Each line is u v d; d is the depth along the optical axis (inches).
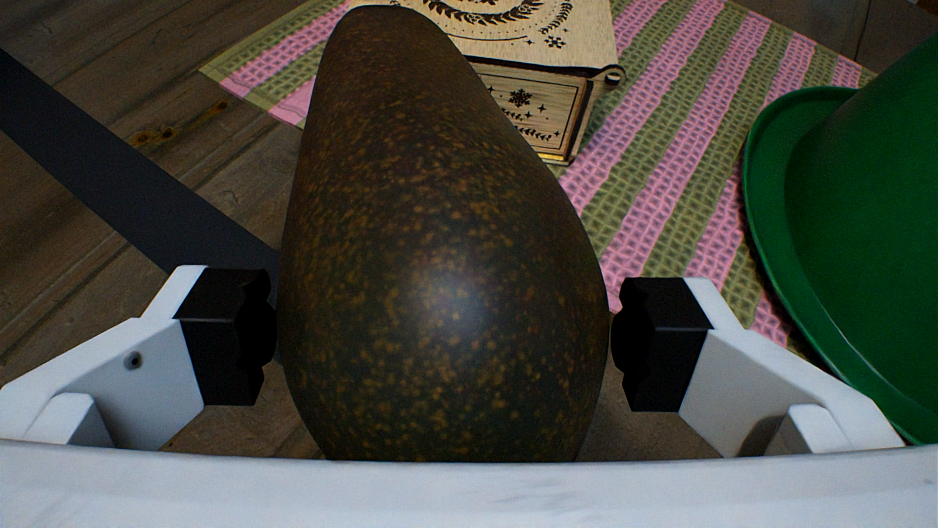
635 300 3.64
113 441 2.88
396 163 3.41
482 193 3.32
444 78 4.22
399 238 3.14
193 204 9.68
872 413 2.59
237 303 3.27
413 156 3.42
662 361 3.38
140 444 3.06
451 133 3.60
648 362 3.38
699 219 10.38
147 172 9.99
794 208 10.10
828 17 15.56
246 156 10.40
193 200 9.73
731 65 13.28
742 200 10.76
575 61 9.17
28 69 11.37
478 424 3.01
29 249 8.89
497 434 3.06
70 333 8.15
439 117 3.70
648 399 3.55
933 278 7.86
